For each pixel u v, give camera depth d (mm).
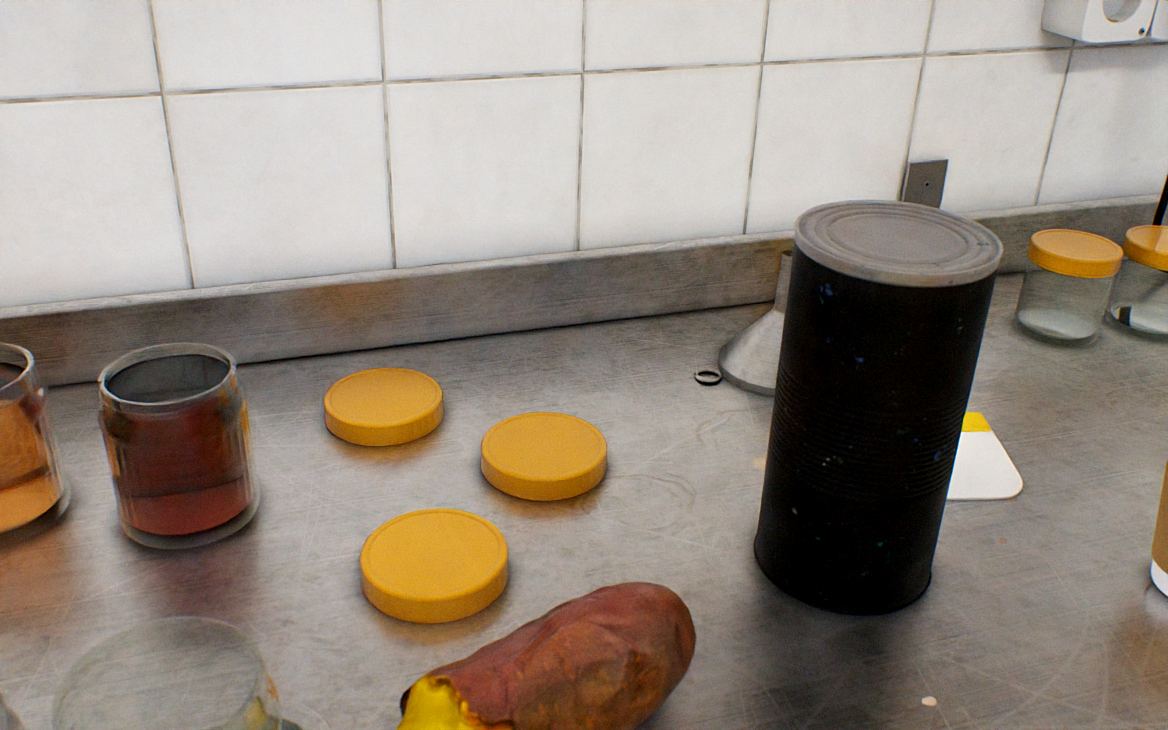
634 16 815
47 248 761
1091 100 981
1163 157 1037
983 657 565
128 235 774
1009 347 882
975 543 651
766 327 812
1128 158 1025
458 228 849
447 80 793
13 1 686
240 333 809
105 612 578
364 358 836
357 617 580
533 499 677
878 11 875
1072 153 1001
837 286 517
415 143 807
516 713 460
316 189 800
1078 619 593
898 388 526
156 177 761
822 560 582
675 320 910
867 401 532
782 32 858
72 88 719
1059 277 1012
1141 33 902
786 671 553
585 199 871
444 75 791
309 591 597
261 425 747
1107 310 950
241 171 778
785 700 535
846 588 584
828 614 592
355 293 823
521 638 489
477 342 865
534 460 689
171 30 722
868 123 920
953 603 602
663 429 756
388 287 829
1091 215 1014
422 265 853
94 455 709
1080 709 535
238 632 567
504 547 609
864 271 505
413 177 819
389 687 536
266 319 811
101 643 557
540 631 492
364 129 791
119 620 573
